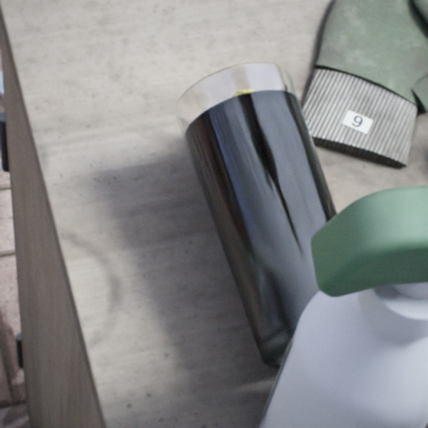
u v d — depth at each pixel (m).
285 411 0.521
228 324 0.626
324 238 0.418
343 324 0.464
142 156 0.678
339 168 0.689
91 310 0.621
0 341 1.544
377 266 0.403
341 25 0.737
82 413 0.751
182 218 0.658
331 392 0.472
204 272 0.641
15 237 1.060
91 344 0.611
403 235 0.394
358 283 0.413
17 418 1.487
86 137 0.681
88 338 0.612
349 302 0.465
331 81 0.714
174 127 0.692
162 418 0.593
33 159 0.759
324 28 0.739
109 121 0.689
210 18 0.740
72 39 0.718
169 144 0.685
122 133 0.685
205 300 0.632
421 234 0.394
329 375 0.471
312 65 0.729
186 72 0.715
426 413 0.479
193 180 0.673
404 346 0.453
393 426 0.477
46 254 0.792
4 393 1.502
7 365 1.527
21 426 1.482
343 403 0.472
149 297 0.629
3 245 1.618
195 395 0.602
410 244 0.394
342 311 0.467
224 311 0.630
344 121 0.696
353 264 0.403
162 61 0.717
